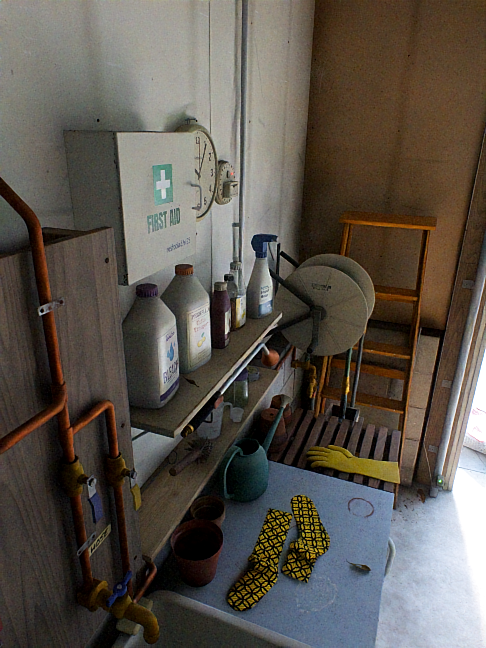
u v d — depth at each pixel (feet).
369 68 6.833
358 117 7.112
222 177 4.571
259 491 4.677
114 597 2.566
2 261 1.872
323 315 6.156
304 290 6.212
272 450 5.384
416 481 8.791
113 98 3.023
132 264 2.869
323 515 4.535
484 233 6.923
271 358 5.119
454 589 6.740
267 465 4.759
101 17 2.809
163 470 4.356
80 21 2.659
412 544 7.465
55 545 2.462
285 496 4.762
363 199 7.499
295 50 6.299
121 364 2.775
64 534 2.519
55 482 2.383
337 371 8.371
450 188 6.992
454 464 8.381
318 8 6.805
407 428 8.258
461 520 7.952
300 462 5.257
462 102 6.564
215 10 4.088
